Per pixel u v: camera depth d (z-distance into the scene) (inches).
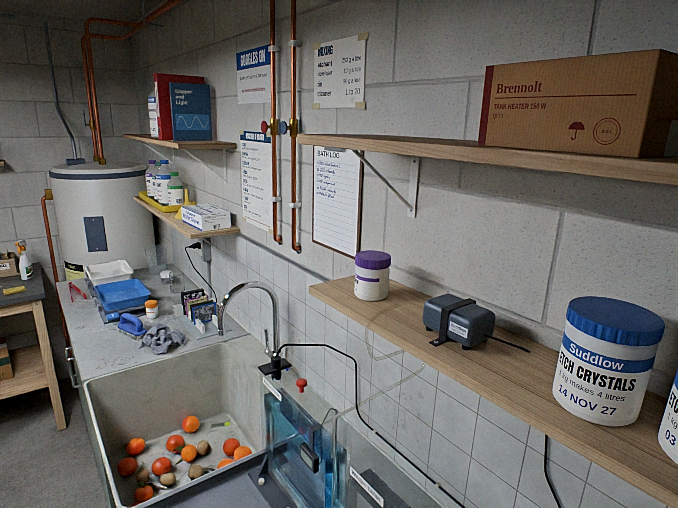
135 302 73.78
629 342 19.23
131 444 58.43
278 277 58.17
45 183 101.12
